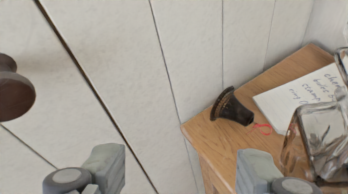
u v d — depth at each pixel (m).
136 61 0.336
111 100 0.356
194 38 0.366
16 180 0.357
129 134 0.427
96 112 0.356
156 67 0.362
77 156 0.392
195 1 0.326
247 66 0.490
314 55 0.479
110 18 0.279
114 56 0.313
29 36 0.248
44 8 0.242
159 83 0.387
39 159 0.355
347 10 0.430
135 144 0.455
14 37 0.242
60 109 0.320
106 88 0.338
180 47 0.363
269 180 0.094
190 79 0.421
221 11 0.362
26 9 0.232
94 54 0.296
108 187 0.101
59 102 0.313
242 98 0.449
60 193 0.086
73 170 0.096
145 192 0.597
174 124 0.482
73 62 0.291
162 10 0.308
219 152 0.401
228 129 0.420
